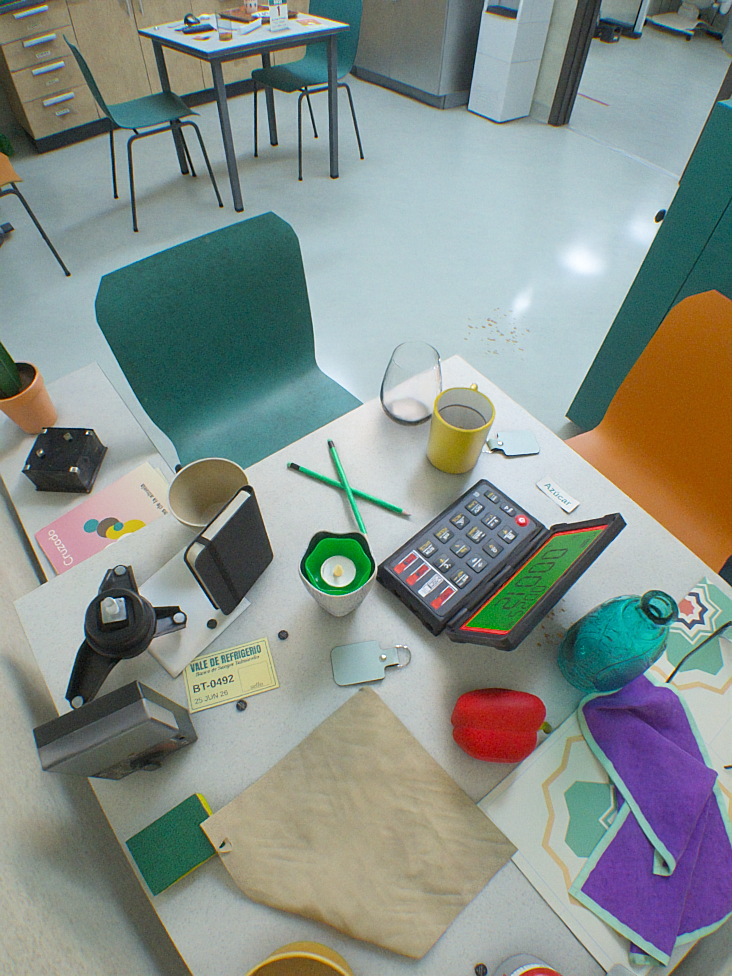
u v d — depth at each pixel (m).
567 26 2.769
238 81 3.332
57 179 2.725
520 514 0.629
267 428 1.113
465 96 3.355
